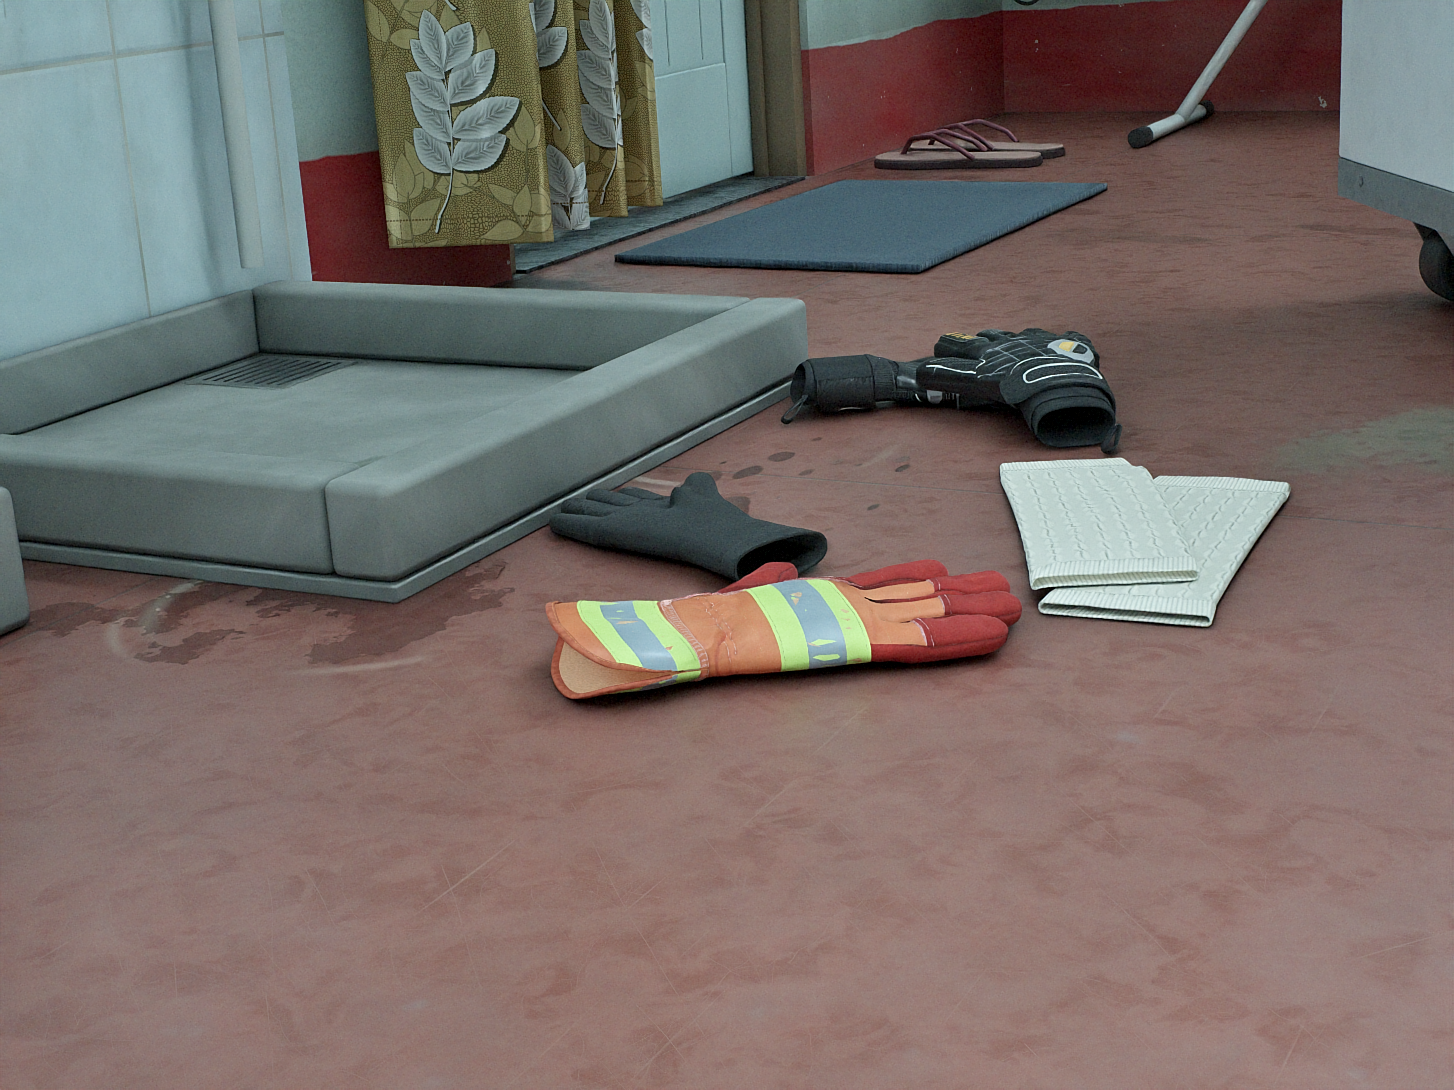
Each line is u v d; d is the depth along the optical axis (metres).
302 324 1.997
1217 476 1.487
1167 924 0.869
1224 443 1.569
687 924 0.894
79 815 1.040
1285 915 0.870
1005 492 1.480
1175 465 1.520
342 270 2.145
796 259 2.368
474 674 1.196
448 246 2.302
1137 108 3.638
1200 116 3.434
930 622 1.162
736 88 3.022
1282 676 1.121
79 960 0.894
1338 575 1.271
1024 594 1.271
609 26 2.163
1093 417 1.612
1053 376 1.598
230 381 1.915
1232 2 3.515
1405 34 1.832
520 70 2.045
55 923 0.929
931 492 1.491
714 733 1.093
